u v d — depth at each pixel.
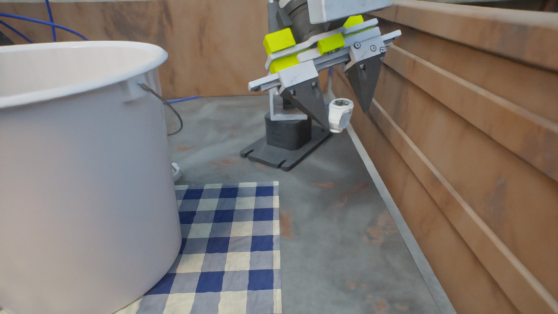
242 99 1.009
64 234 0.277
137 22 0.916
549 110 0.215
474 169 0.298
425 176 0.388
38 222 0.260
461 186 0.321
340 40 0.347
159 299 0.369
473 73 0.294
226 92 1.033
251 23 0.928
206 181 0.593
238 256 0.424
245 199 0.537
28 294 0.302
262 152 0.664
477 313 0.304
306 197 0.541
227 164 0.647
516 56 0.232
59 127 0.236
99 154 0.267
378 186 1.529
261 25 0.932
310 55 0.350
